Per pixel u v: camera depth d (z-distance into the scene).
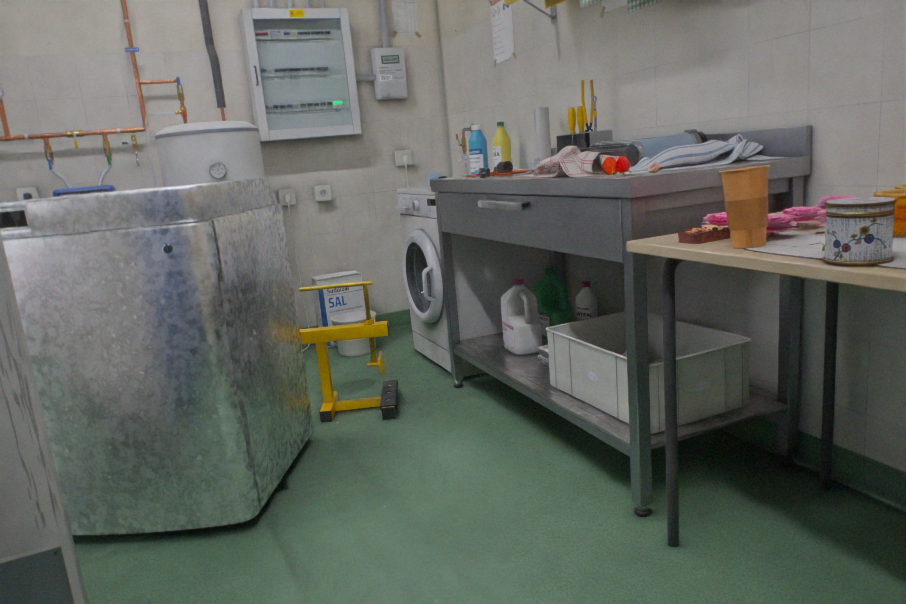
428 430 2.487
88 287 1.714
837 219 1.055
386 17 3.678
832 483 1.867
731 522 1.726
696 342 2.107
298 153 3.665
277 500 2.063
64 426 1.811
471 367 3.001
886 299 1.667
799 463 1.988
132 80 3.299
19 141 3.160
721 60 2.017
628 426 1.882
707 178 1.662
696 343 2.107
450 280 2.805
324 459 2.322
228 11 3.414
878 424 1.743
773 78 1.861
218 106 3.283
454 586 1.573
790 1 1.774
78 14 3.168
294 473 2.236
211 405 1.793
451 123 3.912
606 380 1.955
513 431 2.408
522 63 3.073
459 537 1.772
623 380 1.879
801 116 1.800
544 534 1.750
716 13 2.005
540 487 1.994
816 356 1.882
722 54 2.010
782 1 1.796
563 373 2.170
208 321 1.750
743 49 1.937
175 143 3.031
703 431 1.819
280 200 3.627
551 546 1.695
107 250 1.692
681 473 1.999
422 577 1.618
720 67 2.025
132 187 3.378
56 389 1.788
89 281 1.711
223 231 1.813
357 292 3.765
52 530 1.475
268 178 3.626
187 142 3.019
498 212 2.251
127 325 1.735
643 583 1.521
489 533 1.778
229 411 1.812
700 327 2.079
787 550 1.591
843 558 1.544
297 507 2.009
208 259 1.731
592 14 2.546
